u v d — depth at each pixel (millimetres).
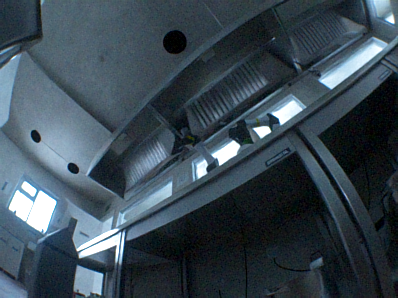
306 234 874
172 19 1522
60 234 1000
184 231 1092
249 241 1130
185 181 2038
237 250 1149
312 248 794
